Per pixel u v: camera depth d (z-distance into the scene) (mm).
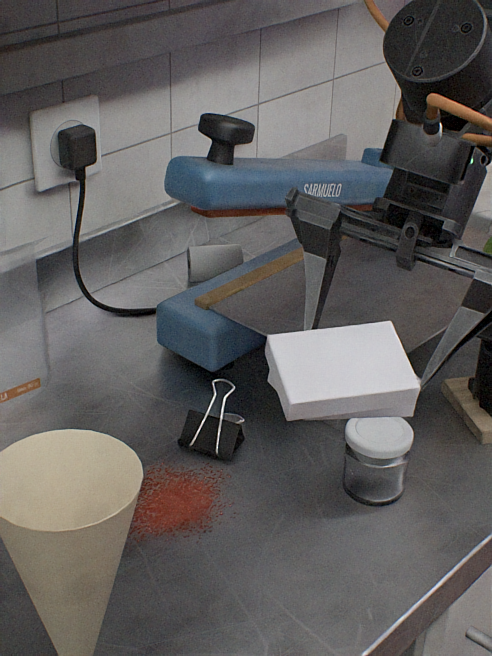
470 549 819
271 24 1214
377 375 615
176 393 996
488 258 656
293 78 1315
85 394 991
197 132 1218
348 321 995
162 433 940
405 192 646
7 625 739
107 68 1052
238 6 1161
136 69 1110
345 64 1387
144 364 1039
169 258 1244
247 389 1005
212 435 914
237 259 1176
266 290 1044
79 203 1083
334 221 654
